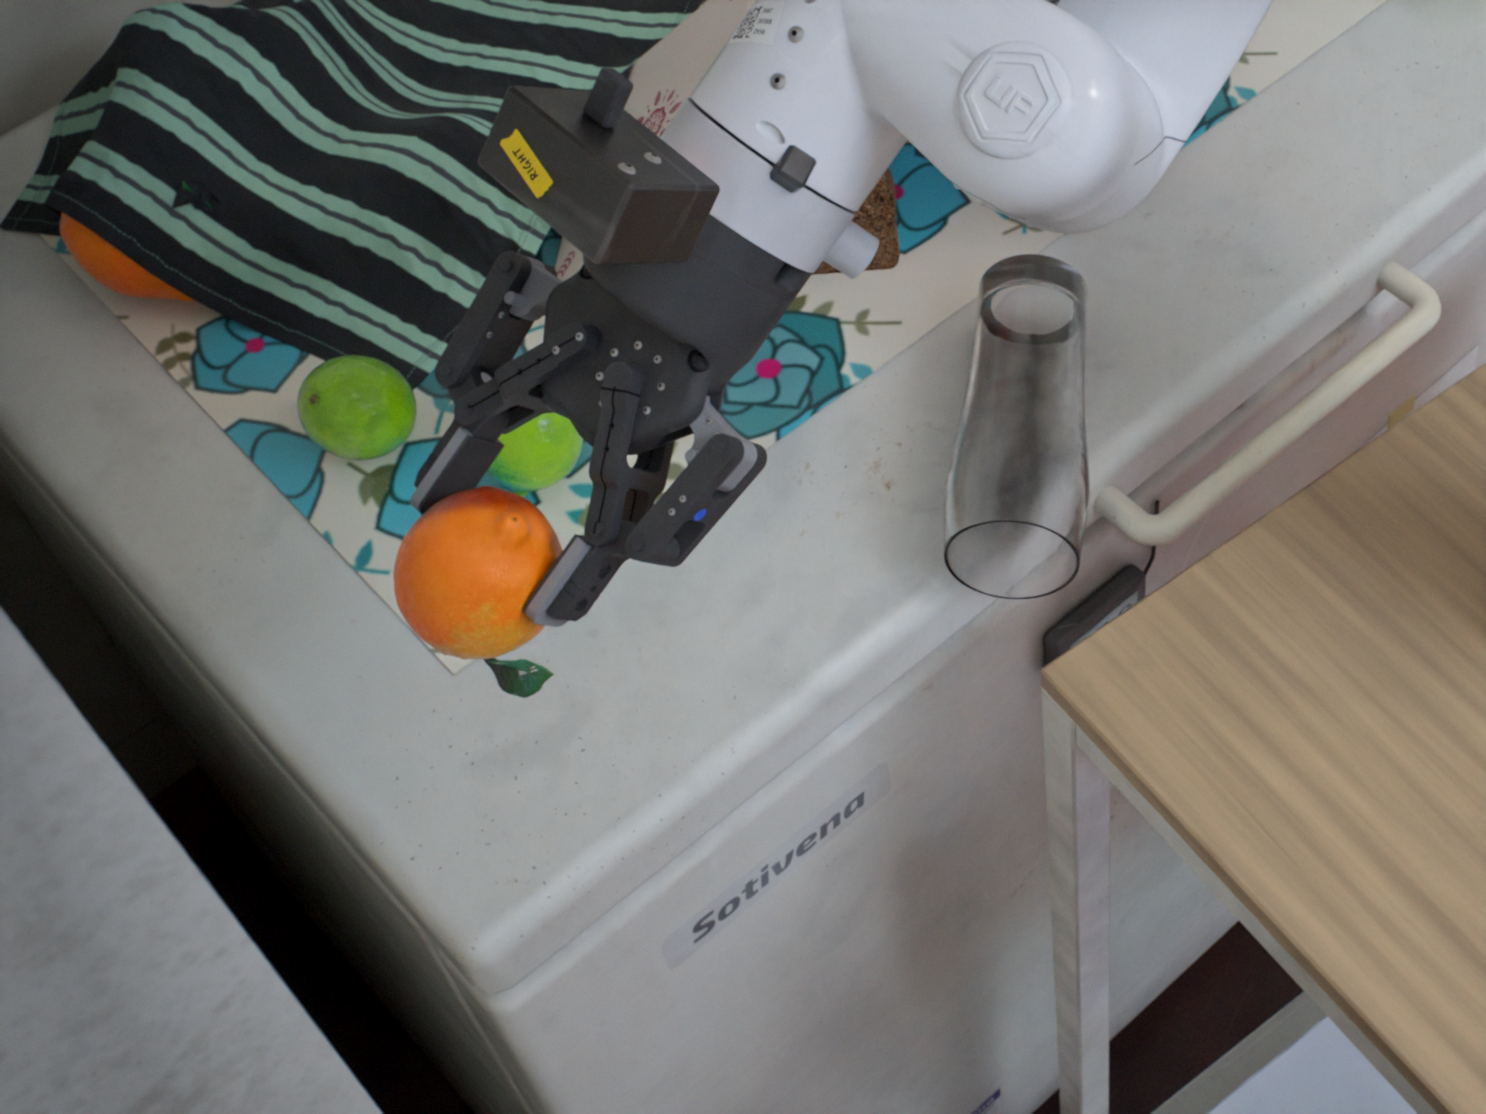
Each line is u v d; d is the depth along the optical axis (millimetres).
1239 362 1195
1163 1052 1856
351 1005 1885
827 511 1132
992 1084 1658
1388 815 1006
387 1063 1855
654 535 827
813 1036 1343
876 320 1203
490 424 873
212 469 1150
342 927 1594
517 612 847
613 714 1065
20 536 1600
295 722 1063
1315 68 1315
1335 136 1283
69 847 345
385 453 1134
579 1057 1131
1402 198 1254
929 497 1137
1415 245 1263
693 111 822
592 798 1039
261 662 1083
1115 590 1239
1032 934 1518
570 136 752
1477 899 982
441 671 1079
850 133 814
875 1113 1509
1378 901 981
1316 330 1235
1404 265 1269
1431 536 1094
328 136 1217
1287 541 1093
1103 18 886
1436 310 1233
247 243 1183
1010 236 1238
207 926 383
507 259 868
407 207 1207
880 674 1105
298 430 1163
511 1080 1240
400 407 1124
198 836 1955
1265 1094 1577
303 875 1567
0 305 1216
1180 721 1035
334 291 1211
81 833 345
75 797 339
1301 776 1018
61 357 1194
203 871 1958
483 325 870
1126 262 1228
